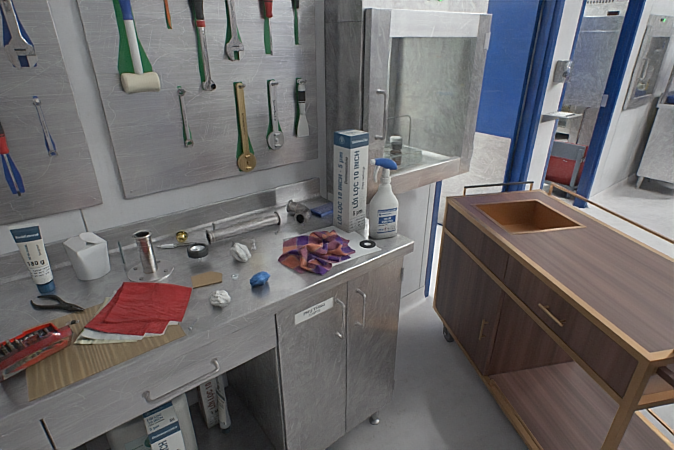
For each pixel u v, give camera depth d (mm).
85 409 813
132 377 822
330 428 1408
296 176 1577
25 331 871
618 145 3830
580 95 3786
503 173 2871
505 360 1736
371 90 1364
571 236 1559
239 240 1297
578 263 1373
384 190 1247
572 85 3817
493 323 1632
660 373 1003
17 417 707
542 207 1860
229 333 942
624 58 3258
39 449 781
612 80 3363
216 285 1062
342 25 1360
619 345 1044
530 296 1384
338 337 1259
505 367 1755
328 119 1562
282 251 1230
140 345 854
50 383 761
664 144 4010
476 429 1673
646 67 3380
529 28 2473
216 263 1165
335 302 1189
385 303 1359
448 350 2095
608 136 3581
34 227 977
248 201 1456
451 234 1930
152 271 1106
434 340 2164
